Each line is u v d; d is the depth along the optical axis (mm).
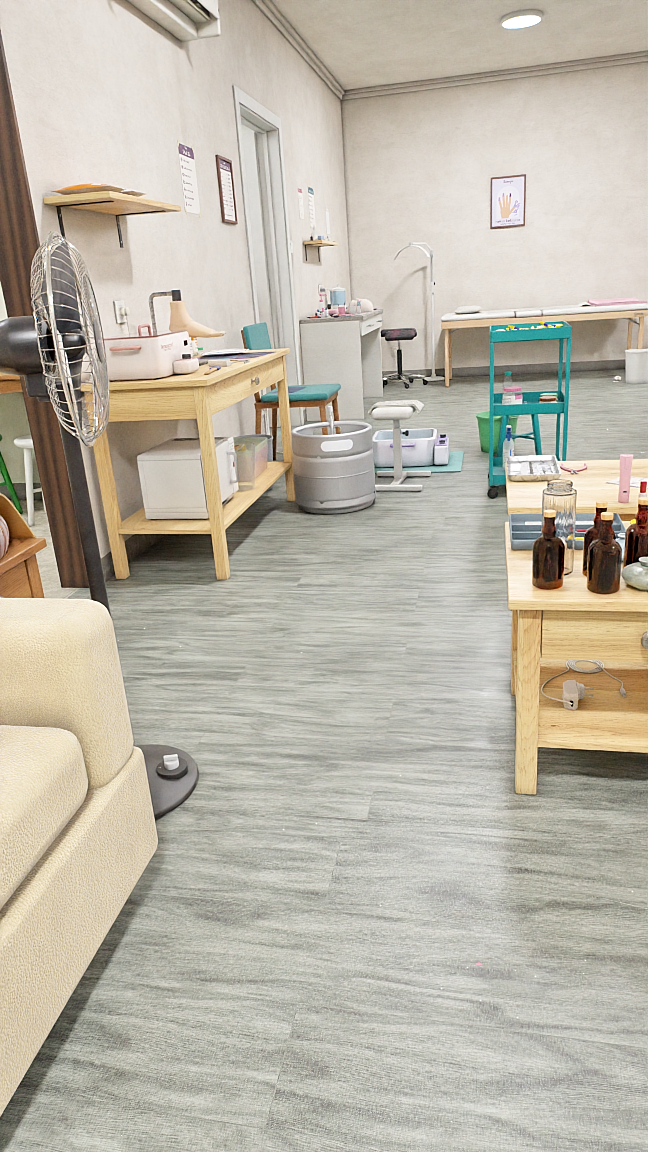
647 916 1318
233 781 1755
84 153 2880
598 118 7297
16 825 1027
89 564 1568
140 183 3334
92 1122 1055
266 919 1367
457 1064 1095
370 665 2238
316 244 6357
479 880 1420
